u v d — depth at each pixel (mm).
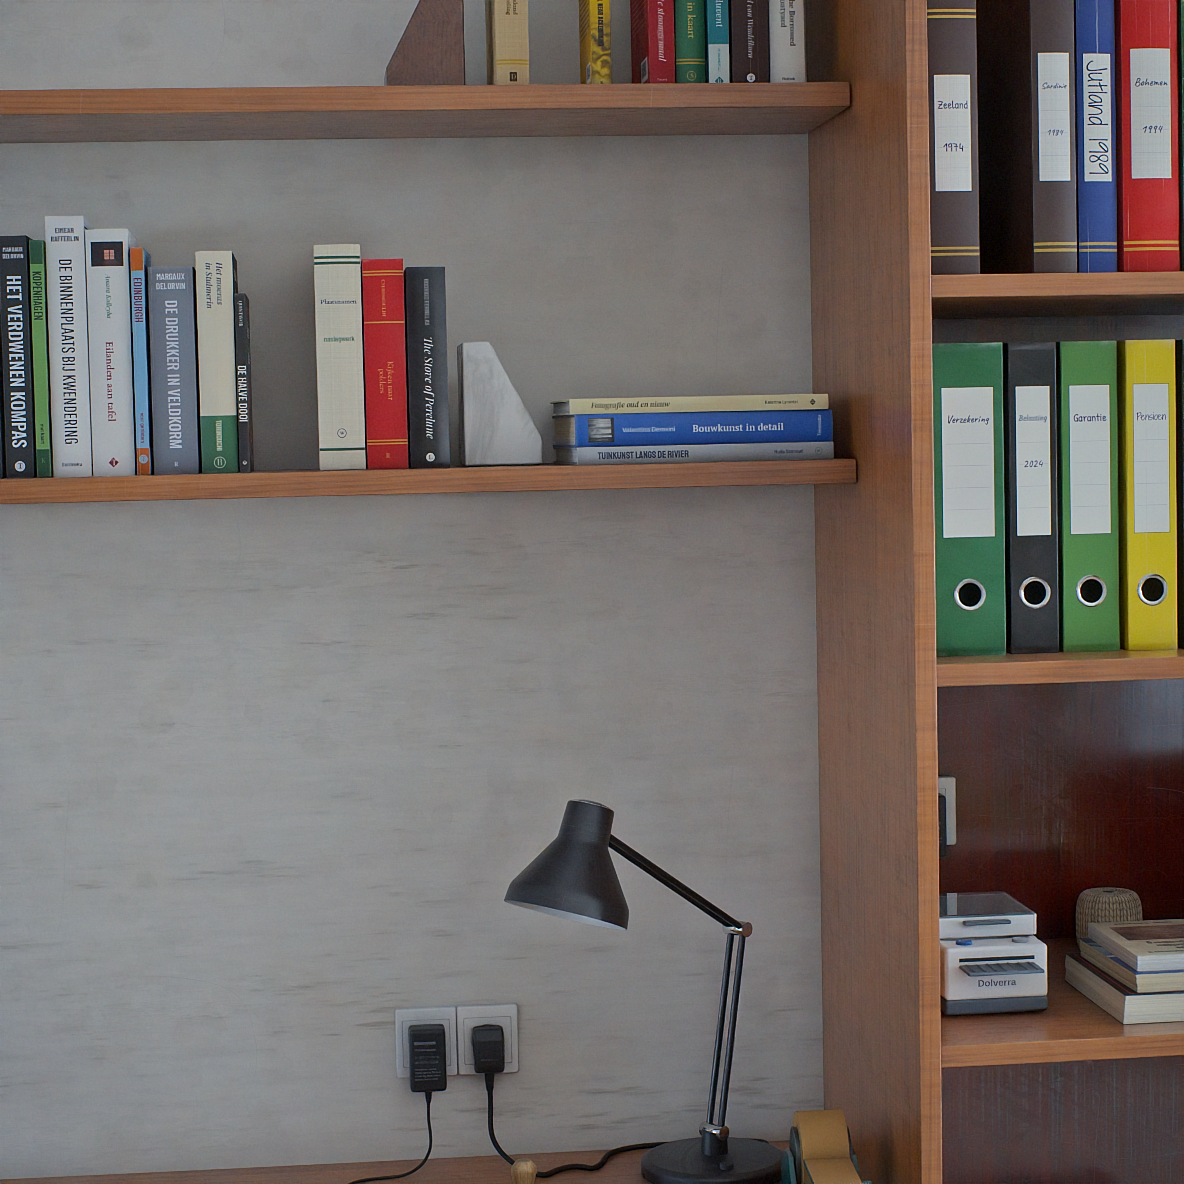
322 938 2930
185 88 2608
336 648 2910
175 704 2895
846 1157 2603
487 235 2898
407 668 2920
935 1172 2506
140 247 2659
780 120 2790
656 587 2944
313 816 2920
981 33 2715
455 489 2663
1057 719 2995
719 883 2974
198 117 2648
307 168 2872
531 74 2891
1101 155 2549
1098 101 2545
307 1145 2943
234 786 2908
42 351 2657
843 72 2719
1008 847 2999
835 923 2901
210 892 2913
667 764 2959
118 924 2904
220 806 2908
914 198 2441
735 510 2948
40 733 2881
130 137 2807
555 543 2929
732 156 2921
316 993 2933
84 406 2670
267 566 2896
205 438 2683
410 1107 2953
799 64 2730
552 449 2921
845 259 2739
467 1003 2952
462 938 2947
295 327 2882
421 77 2711
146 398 2670
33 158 2839
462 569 2919
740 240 2929
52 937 2897
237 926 2918
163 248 2861
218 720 2901
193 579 2888
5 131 2725
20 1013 2899
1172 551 2575
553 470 2672
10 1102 2904
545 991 2961
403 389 2706
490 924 2949
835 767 2875
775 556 2957
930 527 2464
